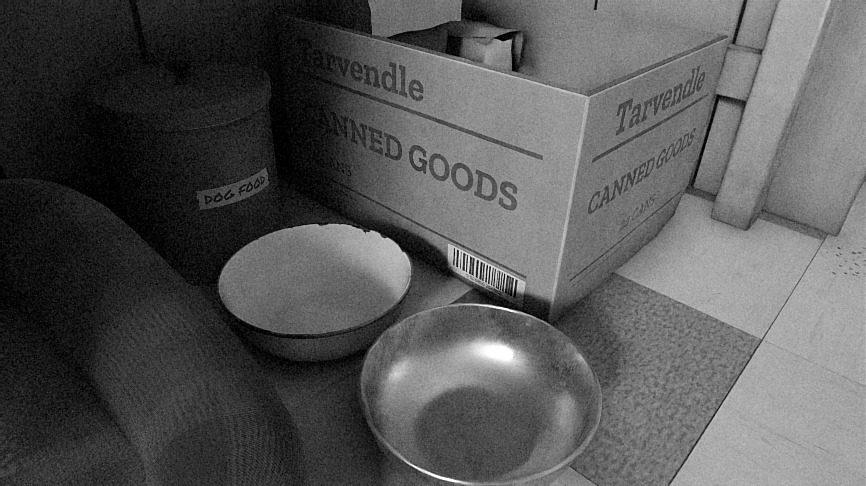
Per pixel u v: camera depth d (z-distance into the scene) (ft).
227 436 0.862
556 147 1.370
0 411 1.135
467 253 1.734
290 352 1.374
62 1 1.615
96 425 1.118
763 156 1.989
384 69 1.668
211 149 1.560
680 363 1.537
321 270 1.774
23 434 1.096
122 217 1.974
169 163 1.541
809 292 1.824
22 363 1.238
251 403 0.910
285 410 0.958
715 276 1.884
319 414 1.358
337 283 1.758
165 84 1.648
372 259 1.747
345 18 1.796
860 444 1.318
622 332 1.637
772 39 1.831
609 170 1.504
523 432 1.322
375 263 1.743
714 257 1.981
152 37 1.841
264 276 1.694
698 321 1.687
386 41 1.631
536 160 1.424
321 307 1.681
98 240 1.208
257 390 0.953
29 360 1.247
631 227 1.817
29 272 1.213
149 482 0.886
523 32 2.347
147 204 1.620
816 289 1.838
